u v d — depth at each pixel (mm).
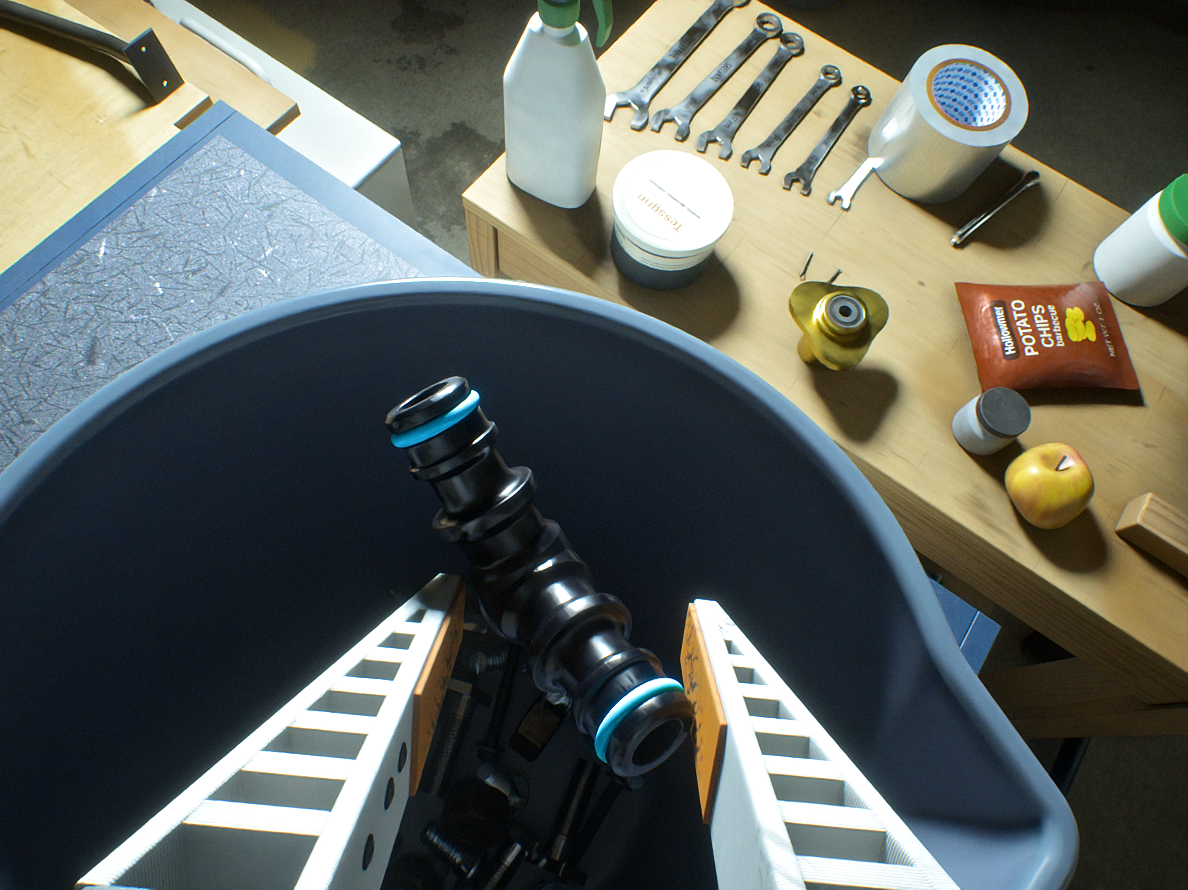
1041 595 757
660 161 761
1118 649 749
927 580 245
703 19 936
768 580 317
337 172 1073
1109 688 873
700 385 272
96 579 271
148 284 564
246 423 286
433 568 466
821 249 836
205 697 356
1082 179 1897
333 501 362
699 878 376
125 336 548
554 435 342
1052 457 714
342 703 105
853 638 273
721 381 266
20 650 248
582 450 347
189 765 347
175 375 250
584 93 693
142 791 314
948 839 245
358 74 1829
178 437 268
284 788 89
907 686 249
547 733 440
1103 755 1405
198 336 253
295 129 1094
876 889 81
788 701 114
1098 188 1891
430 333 280
